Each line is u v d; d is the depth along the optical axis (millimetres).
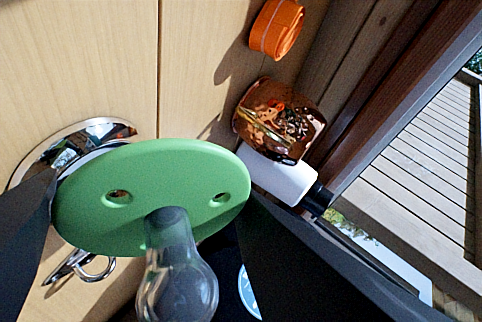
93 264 256
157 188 51
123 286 366
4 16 92
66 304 261
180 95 203
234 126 323
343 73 392
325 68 404
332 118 439
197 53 189
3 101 107
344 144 405
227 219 72
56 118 131
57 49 112
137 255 70
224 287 384
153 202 54
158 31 151
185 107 219
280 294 57
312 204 376
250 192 70
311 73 421
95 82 136
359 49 363
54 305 243
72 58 119
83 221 52
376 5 328
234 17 198
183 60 181
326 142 451
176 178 51
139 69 155
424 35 283
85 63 126
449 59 378
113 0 118
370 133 373
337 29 367
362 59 367
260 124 259
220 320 357
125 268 331
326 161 442
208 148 50
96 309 336
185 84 199
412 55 298
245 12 206
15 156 126
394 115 460
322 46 390
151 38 148
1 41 95
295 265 54
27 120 120
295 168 377
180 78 190
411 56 299
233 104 293
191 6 157
